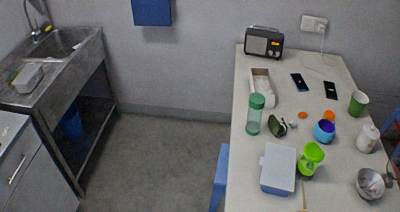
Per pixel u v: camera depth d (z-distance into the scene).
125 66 1.966
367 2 1.336
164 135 2.098
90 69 1.629
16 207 0.946
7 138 0.923
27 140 1.034
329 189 0.873
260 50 1.505
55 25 1.805
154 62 1.902
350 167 0.938
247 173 0.947
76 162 1.638
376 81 1.665
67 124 1.680
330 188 0.876
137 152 1.967
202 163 1.889
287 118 1.158
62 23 1.786
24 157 0.977
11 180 0.885
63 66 1.325
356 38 1.501
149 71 1.962
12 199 0.923
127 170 1.841
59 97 1.309
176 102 2.121
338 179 0.901
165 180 1.782
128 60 1.925
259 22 1.576
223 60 1.800
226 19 1.602
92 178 1.779
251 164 0.977
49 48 1.694
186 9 1.600
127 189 1.722
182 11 1.613
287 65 1.486
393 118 1.641
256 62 1.508
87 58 1.576
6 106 1.114
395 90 1.673
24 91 1.153
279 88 1.323
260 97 0.998
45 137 1.233
